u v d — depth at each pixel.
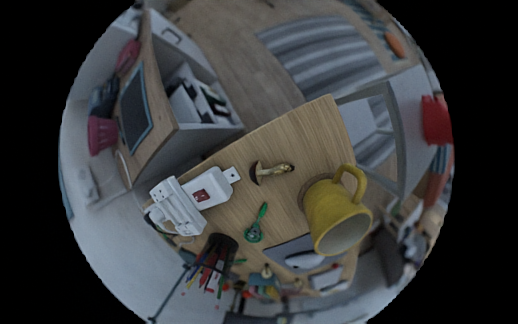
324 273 0.246
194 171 0.203
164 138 0.196
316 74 0.712
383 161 0.780
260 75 0.782
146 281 0.139
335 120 0.151
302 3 0.438
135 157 0.227
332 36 0.554
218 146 0.968
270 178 0.188
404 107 0.109
